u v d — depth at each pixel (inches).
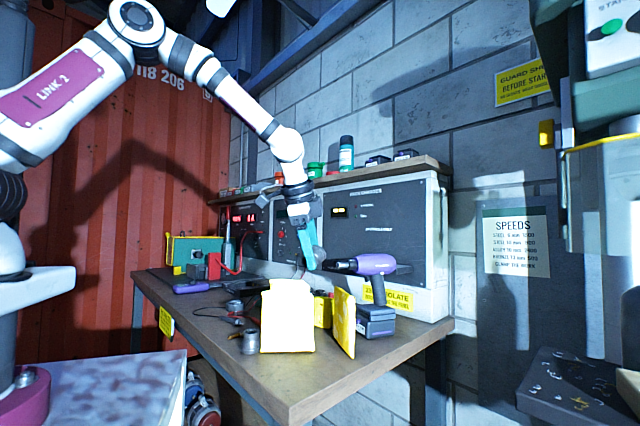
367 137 46.62
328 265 44.04
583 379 15.82
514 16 31.21
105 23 13.81
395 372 40.29
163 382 16.32
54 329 62.04
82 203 66.76
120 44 13.99
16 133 11.82
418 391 37.49
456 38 36.09
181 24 171.19
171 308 35.66
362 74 48.24
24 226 58.81
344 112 51.13
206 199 87.47
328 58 55.39
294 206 19.55
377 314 26.24
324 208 45.48
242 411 53.25
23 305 12.43
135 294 63.50
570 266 26.43
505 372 29.94
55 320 62.22
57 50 63.19
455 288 34.55
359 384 20.05
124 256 72.30
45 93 12.49
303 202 19.74
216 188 90.51
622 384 13.87
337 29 52.38
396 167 31.65
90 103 13.87
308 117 59.42
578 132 17.10
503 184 31.28
